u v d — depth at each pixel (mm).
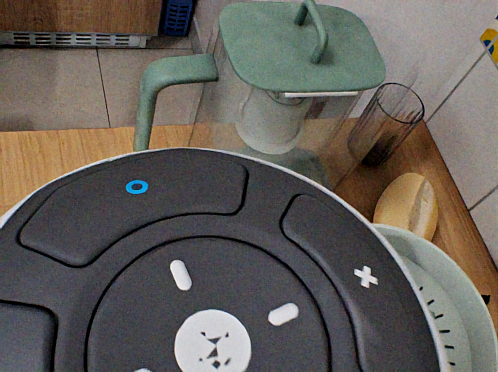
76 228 74
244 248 77
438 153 777
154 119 1739
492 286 681
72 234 73
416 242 446
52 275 70
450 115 748
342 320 74
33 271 70
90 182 83
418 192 660
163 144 653
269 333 72
